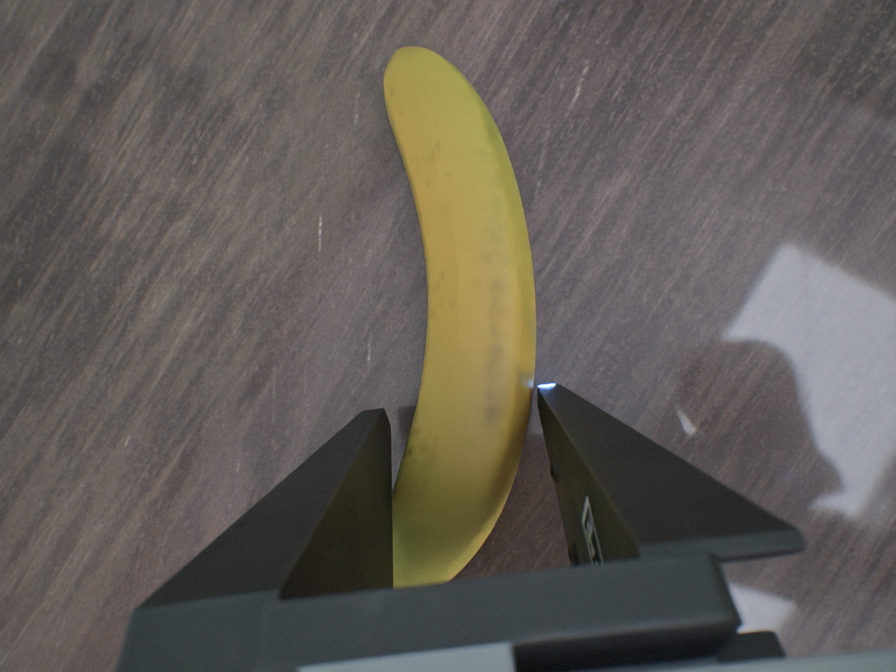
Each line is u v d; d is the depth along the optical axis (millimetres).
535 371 179
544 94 186
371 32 199
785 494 164
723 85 177
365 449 133
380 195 193
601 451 105
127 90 214
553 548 174
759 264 171
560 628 61
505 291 153
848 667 61
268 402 194
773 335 168
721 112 176
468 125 160
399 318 188
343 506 107
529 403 160
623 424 119
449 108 162
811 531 162
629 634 62
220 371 198
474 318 153
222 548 88
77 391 207
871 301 165
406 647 62
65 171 216
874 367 163
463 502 150
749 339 169
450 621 63
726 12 179
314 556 87
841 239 167
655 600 62
